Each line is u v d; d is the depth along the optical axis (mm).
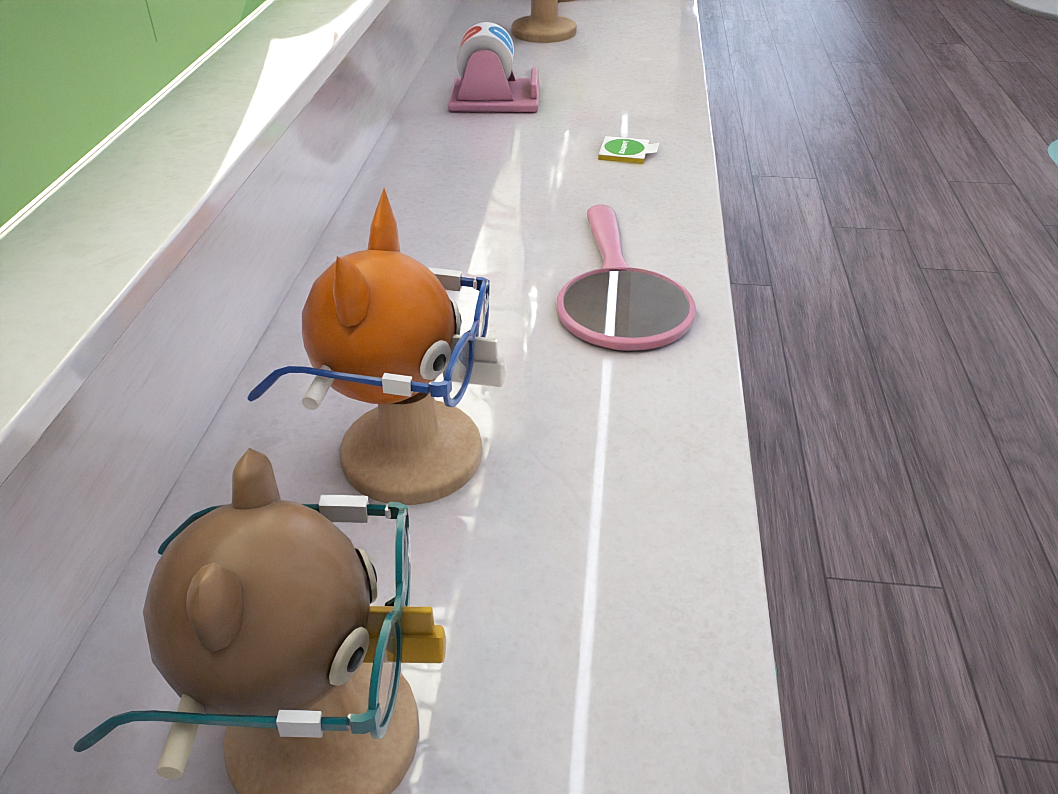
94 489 493
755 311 1669
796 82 2585
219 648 331
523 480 590
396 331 501
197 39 571
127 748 444
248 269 679
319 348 512
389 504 420
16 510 428
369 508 420
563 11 1391
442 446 589
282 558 348
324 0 681
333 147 858
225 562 343
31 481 438
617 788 428
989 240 1872
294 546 354
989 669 1073
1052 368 1531
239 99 525
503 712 459
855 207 1988
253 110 512
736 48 2816
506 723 454
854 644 1101
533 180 934
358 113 930
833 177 2105
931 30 2948
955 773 972
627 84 1147
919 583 1174
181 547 355
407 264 520
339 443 618
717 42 2861
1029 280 1750
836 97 2494
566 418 638
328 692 377
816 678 1064
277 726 334
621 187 921
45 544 453
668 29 1320
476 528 557
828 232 1901
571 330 713
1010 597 1156
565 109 1083
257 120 501
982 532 1242
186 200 426
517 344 708
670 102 1099
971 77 2611
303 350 703
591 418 638
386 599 515
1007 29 2953
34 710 454
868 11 3112
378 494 571
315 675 354
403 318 502
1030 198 2018
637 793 426
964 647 1097
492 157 978
